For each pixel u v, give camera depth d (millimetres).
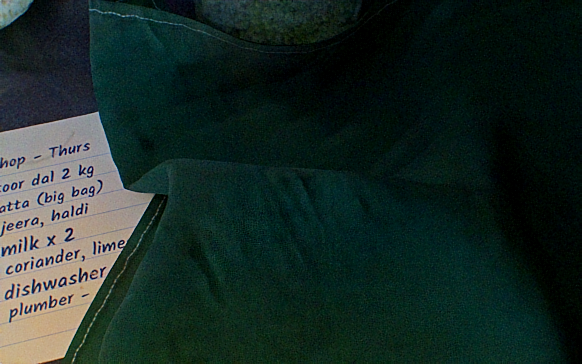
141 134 562
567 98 569
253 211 462
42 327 516
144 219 541
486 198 472
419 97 570
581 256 517
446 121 548
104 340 434
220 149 556
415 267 454
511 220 472
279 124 560
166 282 445
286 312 458
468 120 537
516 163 533
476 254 449
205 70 566
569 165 541
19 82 584
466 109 547
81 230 539
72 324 517
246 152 556
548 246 513
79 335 512
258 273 459
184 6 609
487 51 577
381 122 569
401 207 459
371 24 576
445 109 555
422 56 579
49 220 542
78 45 596
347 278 459
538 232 516
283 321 457
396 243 457
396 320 453
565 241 520
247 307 456
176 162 480
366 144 560
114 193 550
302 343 455
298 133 557
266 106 568
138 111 565
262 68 552
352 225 461
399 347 450
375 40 585
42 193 551
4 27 602
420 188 465
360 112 572
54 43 597
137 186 517
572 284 505
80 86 583
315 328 457
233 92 570
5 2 574
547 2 597
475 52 574
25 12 607
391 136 563
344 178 466
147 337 436
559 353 428
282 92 570
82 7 609
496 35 584
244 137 560
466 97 555
